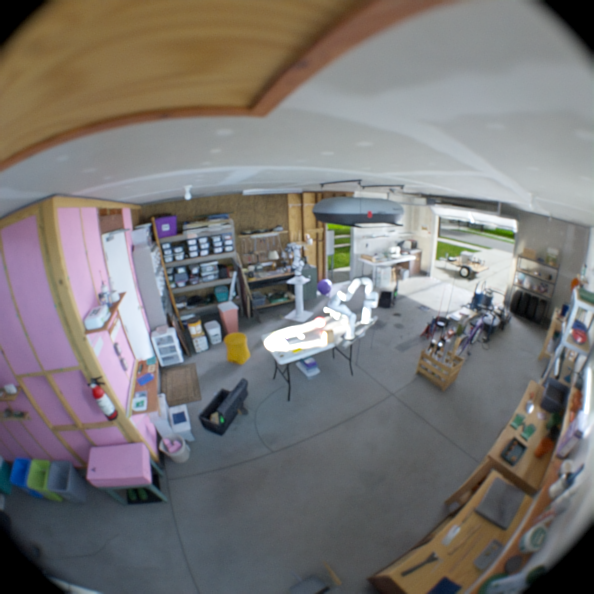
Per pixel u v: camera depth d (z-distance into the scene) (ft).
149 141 2.038
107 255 6.113
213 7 0.412
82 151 1.550
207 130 2.140
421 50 0.675
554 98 0.444
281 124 2.226
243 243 16.904
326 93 1.435
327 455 6.736
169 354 11.126
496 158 2.329
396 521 4.015
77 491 3.275
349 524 4.228
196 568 2.617
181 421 7.117
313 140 2.972
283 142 3.049
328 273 25.843
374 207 9.598
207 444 7.090
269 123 2.167
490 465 3.067
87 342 3.890
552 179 2.108
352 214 9.258
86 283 4.396
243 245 16.950
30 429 3.100
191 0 0.335
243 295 16.002
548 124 0.773
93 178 2.819
